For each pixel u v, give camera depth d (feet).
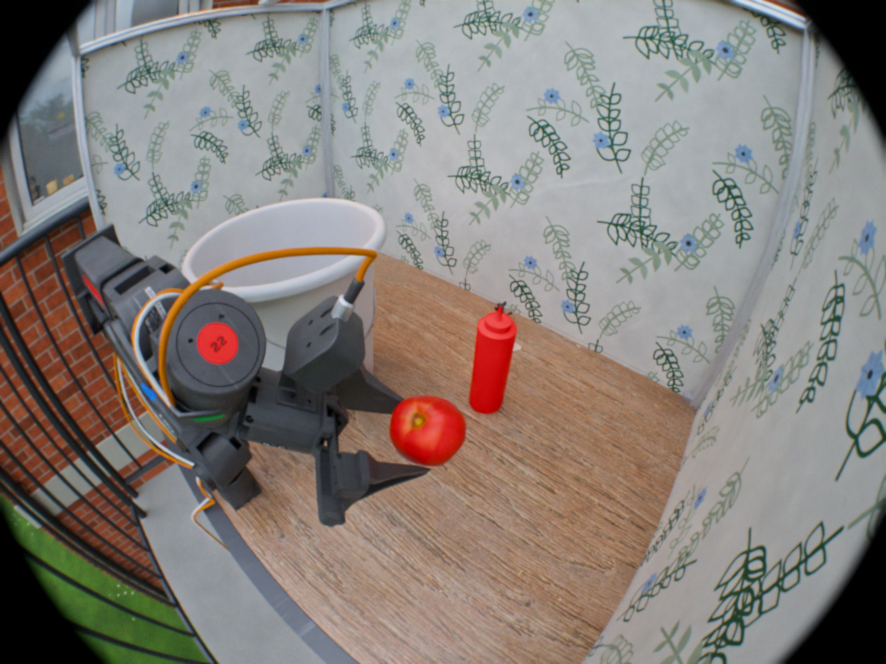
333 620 1.069
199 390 0.515
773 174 1.143
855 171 0.446
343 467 0.760
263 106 2.445
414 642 1.026
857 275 0.441
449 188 2.548
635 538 1.351
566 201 2.038
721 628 0.389
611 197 1.842
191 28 1.557
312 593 1.152
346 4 2.163
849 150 0.470
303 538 1.350
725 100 1.140
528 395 2.076
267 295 1.208
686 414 1.928
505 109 1.971
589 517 1.466
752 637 0.277
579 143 1.802
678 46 1.142
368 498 1.545
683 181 1.518
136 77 1.452
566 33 1.473
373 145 2.802
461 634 1.060
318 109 2.868
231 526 1.339
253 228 1.852
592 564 1.277
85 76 1.092
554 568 1.280
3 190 1.774
